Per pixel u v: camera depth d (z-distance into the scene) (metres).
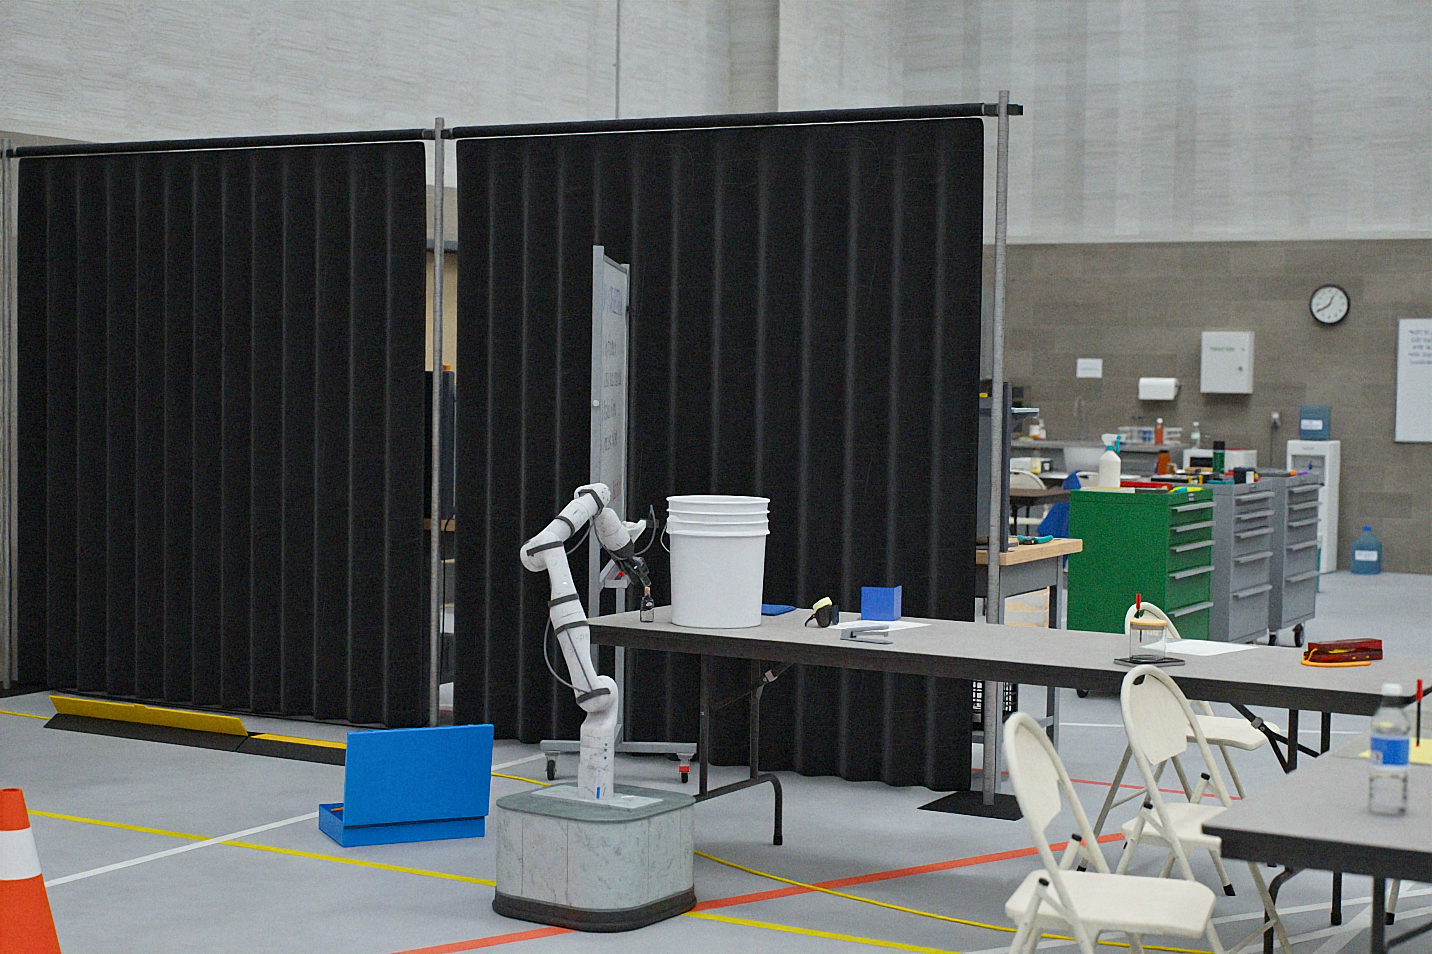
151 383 9.564
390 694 8.961
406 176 8.861
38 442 9.926
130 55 11.039
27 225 9.865
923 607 7.872
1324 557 16.691
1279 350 17.254
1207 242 17.498
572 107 14.419
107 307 9.709
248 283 9.317
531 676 8.640
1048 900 4.351
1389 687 3.918
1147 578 10.065
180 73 11.295
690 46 15.766
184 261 9.464
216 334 9.406
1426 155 16.782
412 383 8.910
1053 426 18.176
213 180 9.365
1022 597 12.244
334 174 9.039
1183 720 5.504
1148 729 5.345
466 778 7.036
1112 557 10.142
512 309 8.658
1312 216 17.197
